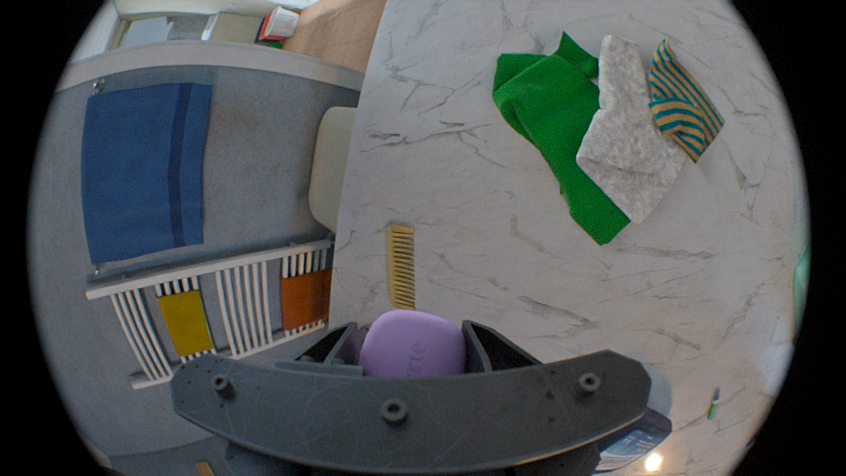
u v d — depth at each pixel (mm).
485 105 340
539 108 280
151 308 583
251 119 703
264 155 800
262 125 745
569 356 312
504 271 363
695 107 150
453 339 99
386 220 491
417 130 419
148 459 385
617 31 194
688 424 159
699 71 127
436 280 440
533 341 346
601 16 200
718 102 121
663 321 223
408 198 451
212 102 568
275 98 734
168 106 404
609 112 218
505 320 371
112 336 408
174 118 434
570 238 299
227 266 765
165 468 442
